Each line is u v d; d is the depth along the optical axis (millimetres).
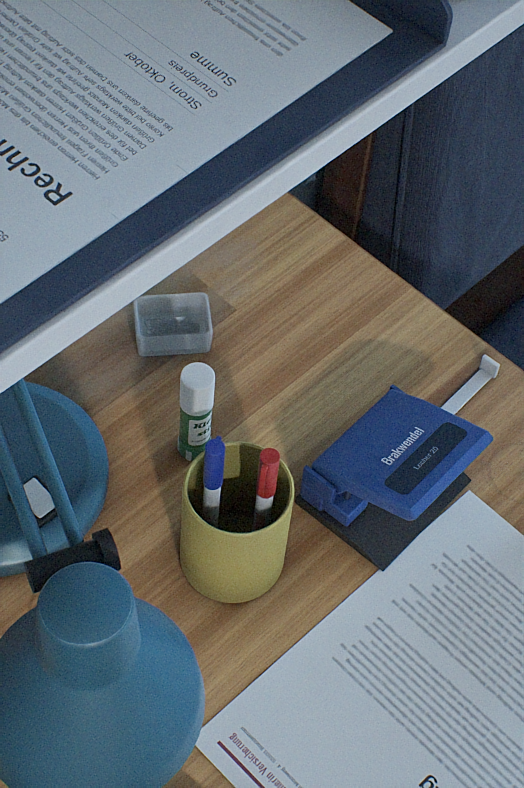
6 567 1059
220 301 1240
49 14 742
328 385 1196
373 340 1227
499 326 1654
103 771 767
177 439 1154
